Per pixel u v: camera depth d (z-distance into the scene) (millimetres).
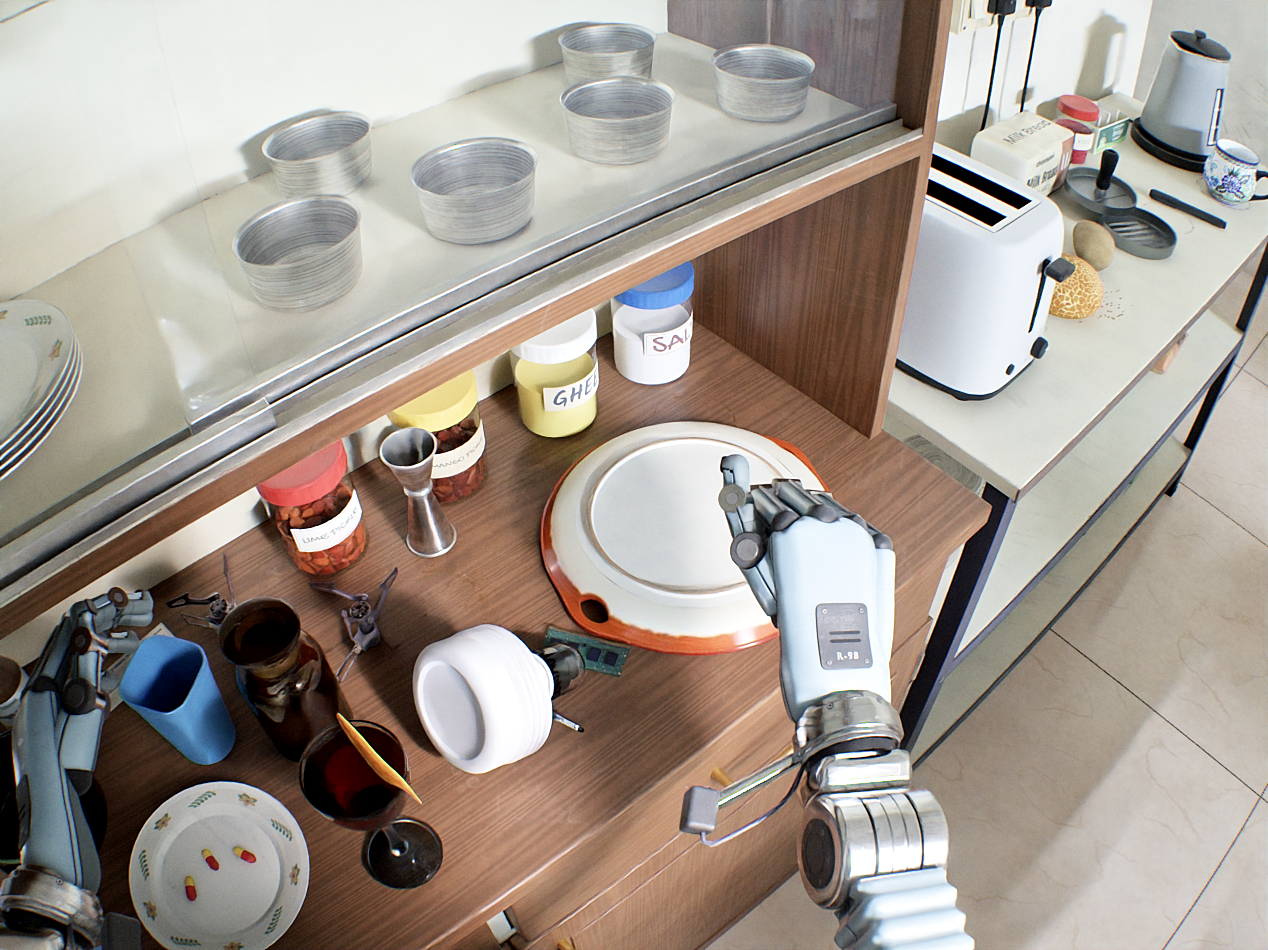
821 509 579
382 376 475
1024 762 1530
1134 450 1403
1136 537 1881
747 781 527
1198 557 1835
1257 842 1358
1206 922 1268
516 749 629
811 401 952
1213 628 1701
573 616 767
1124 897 1327
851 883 458
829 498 626
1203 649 1668
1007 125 1225
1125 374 993
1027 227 852
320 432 464
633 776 672
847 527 576
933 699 1197
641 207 567
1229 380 2258
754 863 1102
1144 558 1840
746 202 591
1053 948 1281
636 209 565
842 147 657
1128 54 1599
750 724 723
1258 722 1535
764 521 596
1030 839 1425
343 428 473
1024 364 969
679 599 757
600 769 676
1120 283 1124
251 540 831
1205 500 1951
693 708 712
